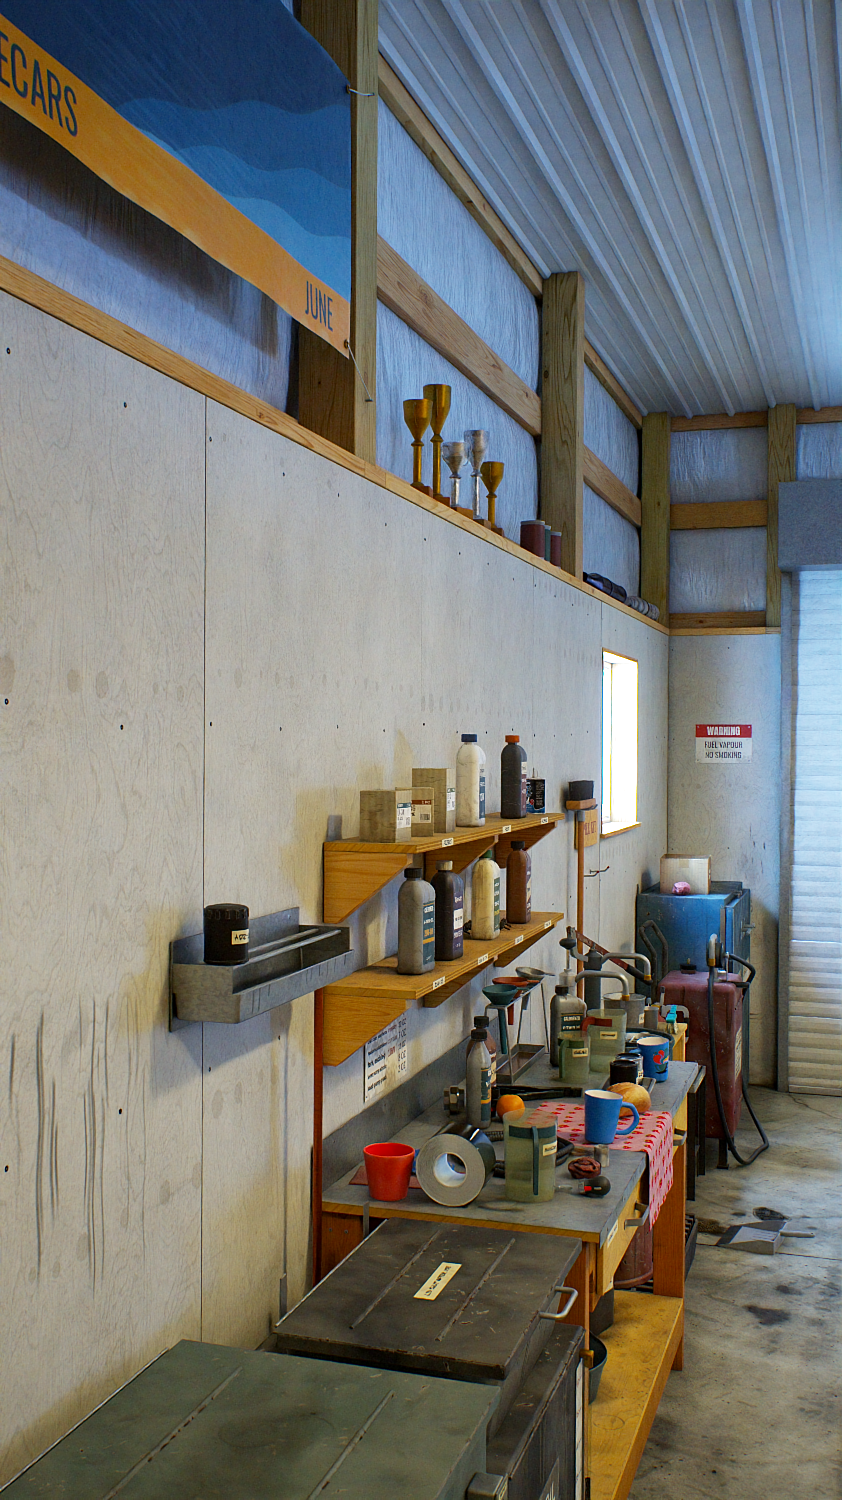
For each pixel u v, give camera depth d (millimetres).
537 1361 2543
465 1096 3802
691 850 7787
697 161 4438
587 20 3602
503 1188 3018
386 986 2972
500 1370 2146
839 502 7187
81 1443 1900
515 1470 2171
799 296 5774
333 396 3220
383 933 3355
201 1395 2041
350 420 3208
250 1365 2141
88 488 2092
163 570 2313
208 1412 1990
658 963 6784
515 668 4548
